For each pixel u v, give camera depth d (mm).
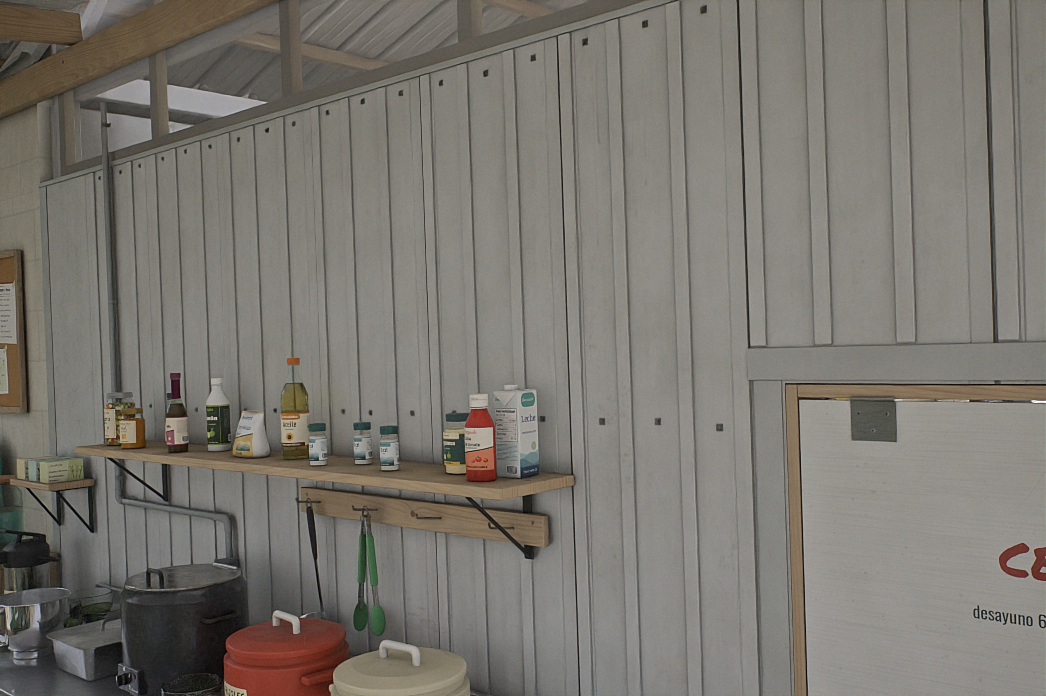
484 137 2386
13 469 4261
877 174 1763
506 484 2106
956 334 1683
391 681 2102
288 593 2970
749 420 1944
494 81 2359
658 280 2073
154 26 3269
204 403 3229
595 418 2193
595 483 2198
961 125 1667
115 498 3589
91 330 3750
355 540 2755
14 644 3057
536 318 2296
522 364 2319
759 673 1951
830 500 1835
